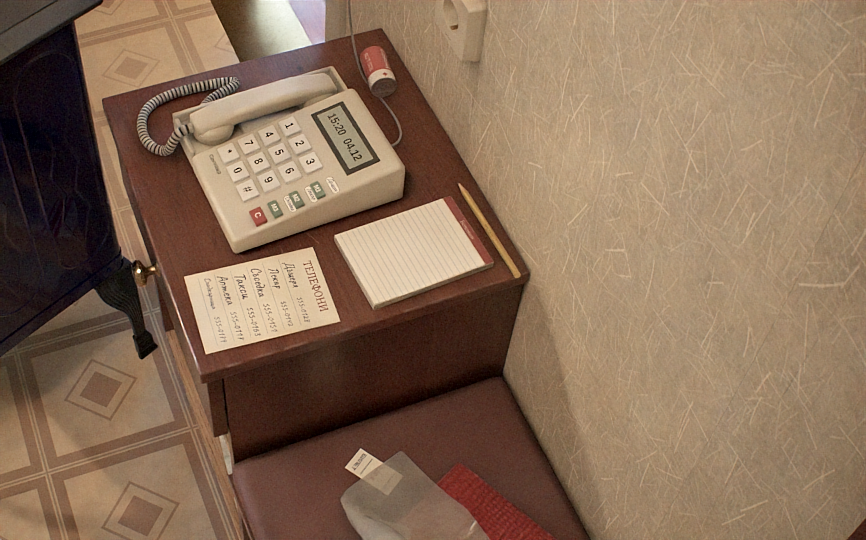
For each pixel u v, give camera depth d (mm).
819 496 853
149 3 2558
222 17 2526
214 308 1242
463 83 1322
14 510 1794
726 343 930
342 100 1361
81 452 1863
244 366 1210
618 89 987
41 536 1768
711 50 836
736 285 893
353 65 1483
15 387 1936
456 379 1430
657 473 1116
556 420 1335
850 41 687
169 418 1908
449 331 1332
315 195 1282
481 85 1274
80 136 1544
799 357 834
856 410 781
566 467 1344
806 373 830
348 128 1333
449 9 1264
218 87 1449
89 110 1530
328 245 1301
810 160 760
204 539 1775
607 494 1249
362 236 1298
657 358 1054
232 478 1393
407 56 1476
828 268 772
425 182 1362
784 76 761
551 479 1351
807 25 722
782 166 792
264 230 1273
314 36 2497
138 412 1913
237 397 1267
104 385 1944
